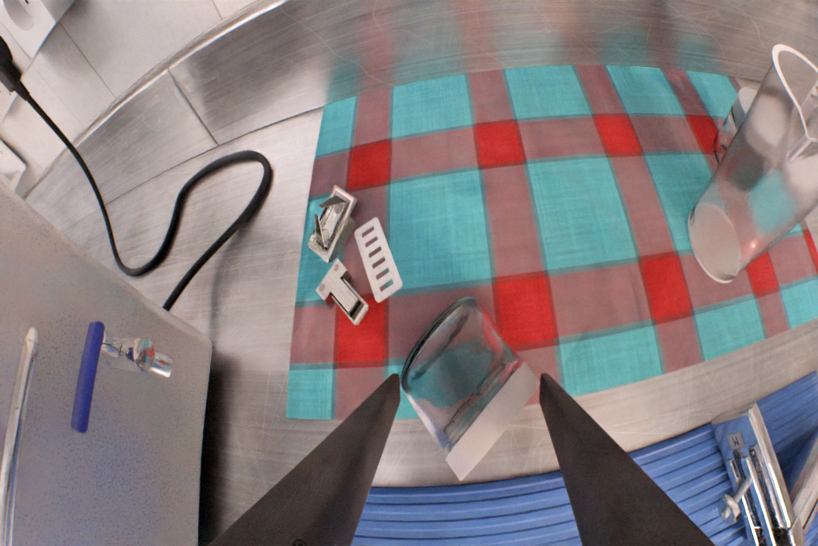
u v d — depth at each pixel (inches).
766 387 5.50
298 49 9.65
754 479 4.01
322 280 8.83
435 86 10.95
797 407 4.91
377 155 10.15
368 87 11.22
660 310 6.93
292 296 8.88
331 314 8.41
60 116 9.26
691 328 6.58
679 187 8.03
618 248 7.73
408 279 8.41
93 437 3.82
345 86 11.09
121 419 4.59
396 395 5.84
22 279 2.69
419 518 6.26
